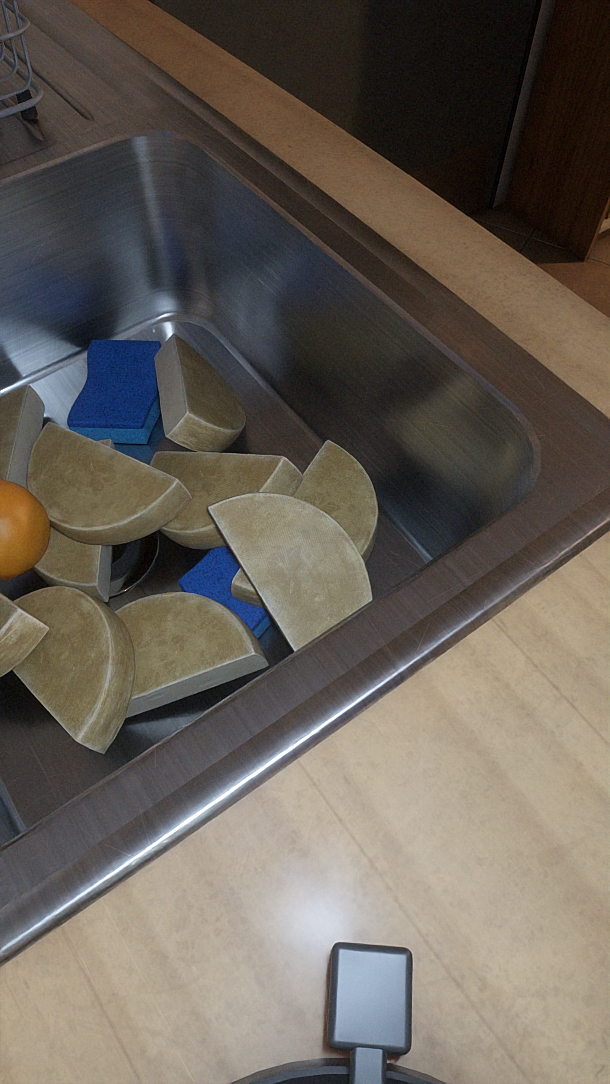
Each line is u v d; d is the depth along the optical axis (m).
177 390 0.525
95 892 0.258
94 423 0.570
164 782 0.280
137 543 0.540
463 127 1.656
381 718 0.295
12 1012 0.241
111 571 0.527
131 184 0.562
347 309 0.466
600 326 0.415
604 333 0.412
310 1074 0.212
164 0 1.060
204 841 0.270
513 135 1.777
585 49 1.507
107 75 0.589
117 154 0.539
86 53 0.609
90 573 0.494
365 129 1.488
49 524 0.485
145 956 0.250
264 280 0.540
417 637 0.309
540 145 1.744
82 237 0.570
